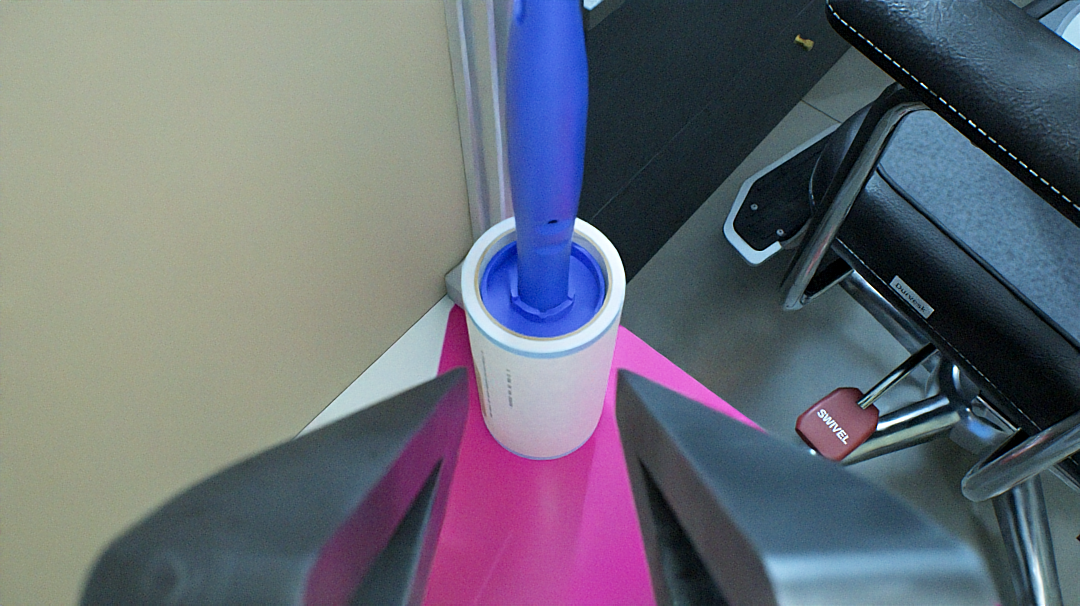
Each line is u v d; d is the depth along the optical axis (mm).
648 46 679
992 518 1032
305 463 94
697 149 976
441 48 247
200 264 219
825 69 1271
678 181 994
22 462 211
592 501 313
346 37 212
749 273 1206
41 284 182
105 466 239
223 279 231
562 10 146
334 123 228
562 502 312
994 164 651
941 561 72
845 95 1382
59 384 205
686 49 752
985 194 637
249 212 222
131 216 191
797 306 703
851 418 706
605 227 877
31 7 144
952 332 637
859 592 70
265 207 227
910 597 69
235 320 247
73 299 192
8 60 147
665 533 117
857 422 704
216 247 220
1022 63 394
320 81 214
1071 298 593
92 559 262
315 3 196
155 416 244
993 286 604
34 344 191
